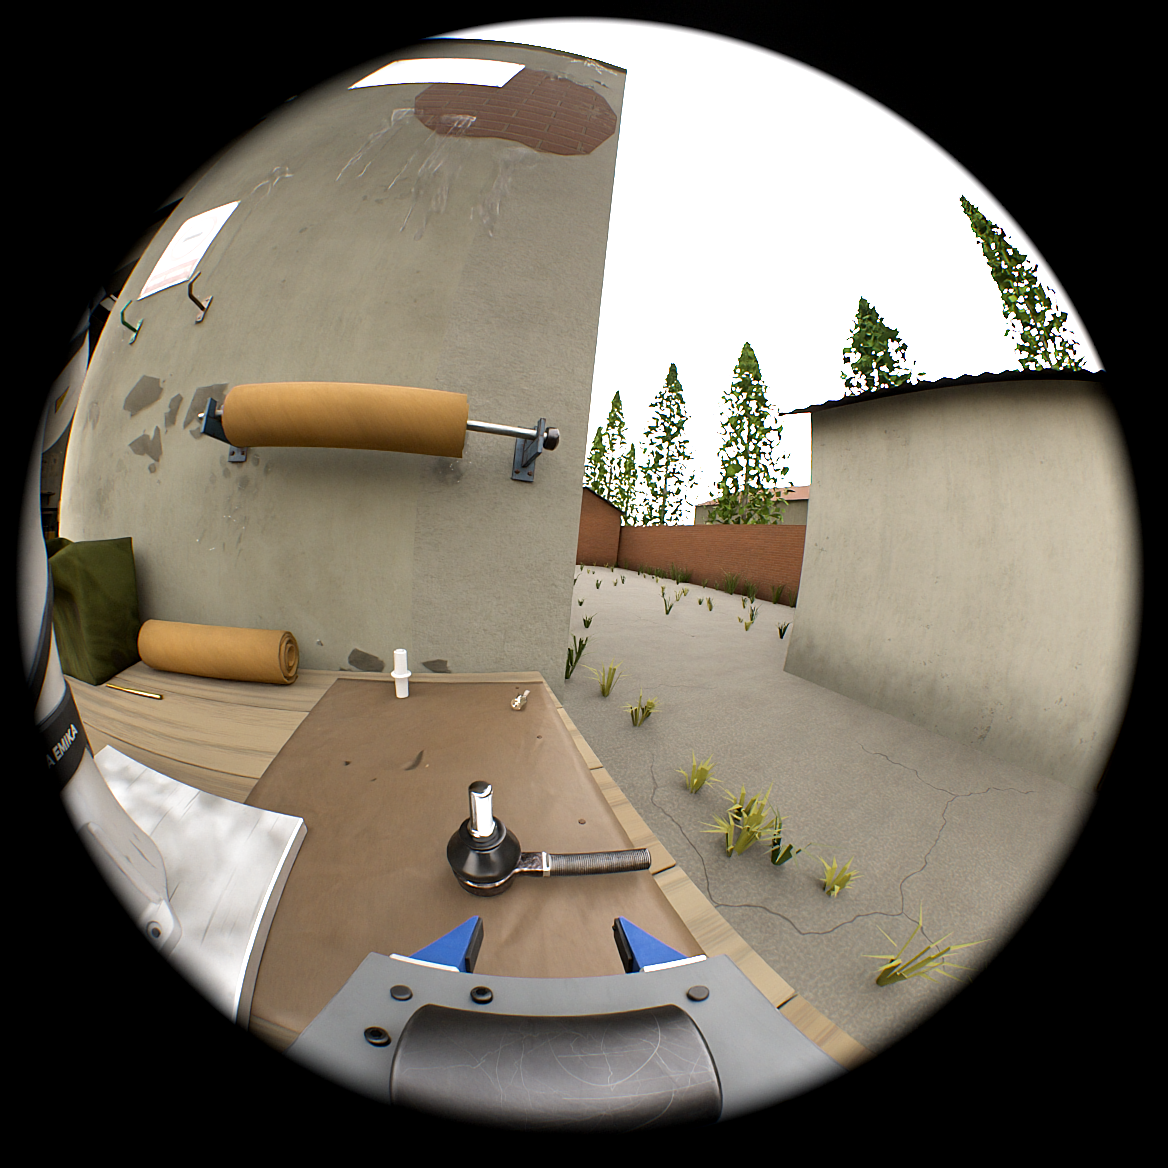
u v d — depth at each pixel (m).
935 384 1.534
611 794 0.297
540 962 0.118
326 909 0.112
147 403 0.230
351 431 0.350
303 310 0.353
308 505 0.432
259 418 0.285
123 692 0.167
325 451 0.429
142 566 0.286
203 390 0.298
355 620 0.487
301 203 0.254
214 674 0.307
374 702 0.403
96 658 0.136
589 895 0.176
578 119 0.401
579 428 0.589
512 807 0.264
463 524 0.538
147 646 0.234
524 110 0.339
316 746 0.278
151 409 0.241
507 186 0.425
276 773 0.216
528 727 0.410
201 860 0.078
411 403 0.363
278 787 0.200
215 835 0.106
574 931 0.144
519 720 0.426
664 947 0.078
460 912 0.147
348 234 0.338
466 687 0.502
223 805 0.136
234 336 0.302
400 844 0.193
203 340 0.268
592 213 0.510
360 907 0.125
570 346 0.556
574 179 0.470
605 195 0.508
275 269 0.296
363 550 0.479
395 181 0.328
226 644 0.317
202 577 0.358
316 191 0.256
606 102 0.394
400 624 0.519
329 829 0.182
